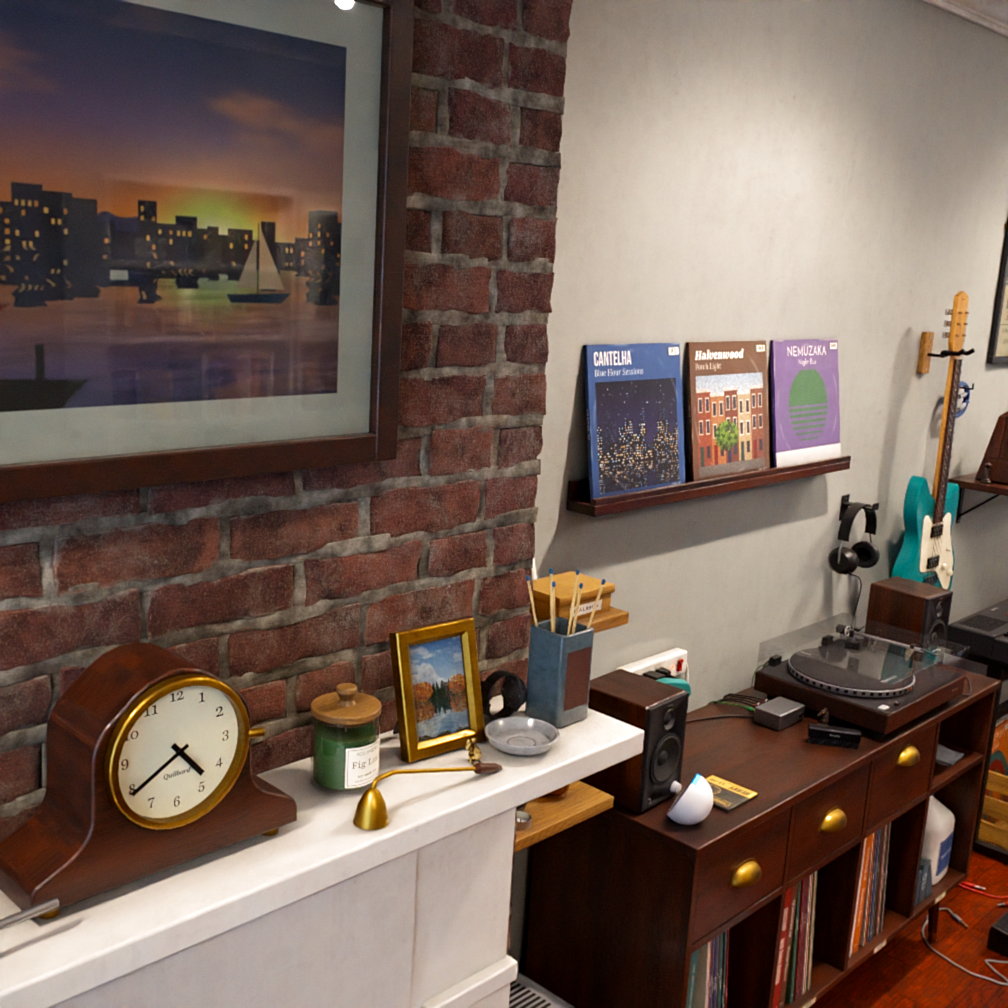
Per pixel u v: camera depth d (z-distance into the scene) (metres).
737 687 2.992
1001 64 3.409
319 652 1.470
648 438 2.451
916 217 3.209
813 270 2.873
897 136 3.047
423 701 1.501
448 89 1.449
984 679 3.113
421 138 1.433
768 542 2.966
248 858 1.233
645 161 2.333
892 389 3.301
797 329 2.871
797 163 2.731
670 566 2.669
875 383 3.220
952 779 3.008
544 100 1.571
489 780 1.447
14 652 1.180
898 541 3.520
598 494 2.340
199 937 1.135
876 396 3.239
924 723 2.785
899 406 3.353
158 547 1.275
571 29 2.114
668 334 2.497
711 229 2.536
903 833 2.961
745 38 2.494
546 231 1.621
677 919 2.180
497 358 1.601
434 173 1.454
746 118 2.552
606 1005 2.334
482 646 1.693
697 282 2.536
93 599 1.231
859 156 2.928
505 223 1.566
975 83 3.312
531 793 1.471
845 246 2.962
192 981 1.346
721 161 2.516
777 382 2.805
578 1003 2.389
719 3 2.407
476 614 1.672
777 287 2.770
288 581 1.415
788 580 3.078
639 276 2.388
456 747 1.521
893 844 2.984
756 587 2.965
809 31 2.663
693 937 2.188
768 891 2.376
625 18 2.211
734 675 2.969
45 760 1.229
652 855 2.205
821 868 2.744
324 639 1.472
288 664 1.437
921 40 3.042
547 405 2.260
